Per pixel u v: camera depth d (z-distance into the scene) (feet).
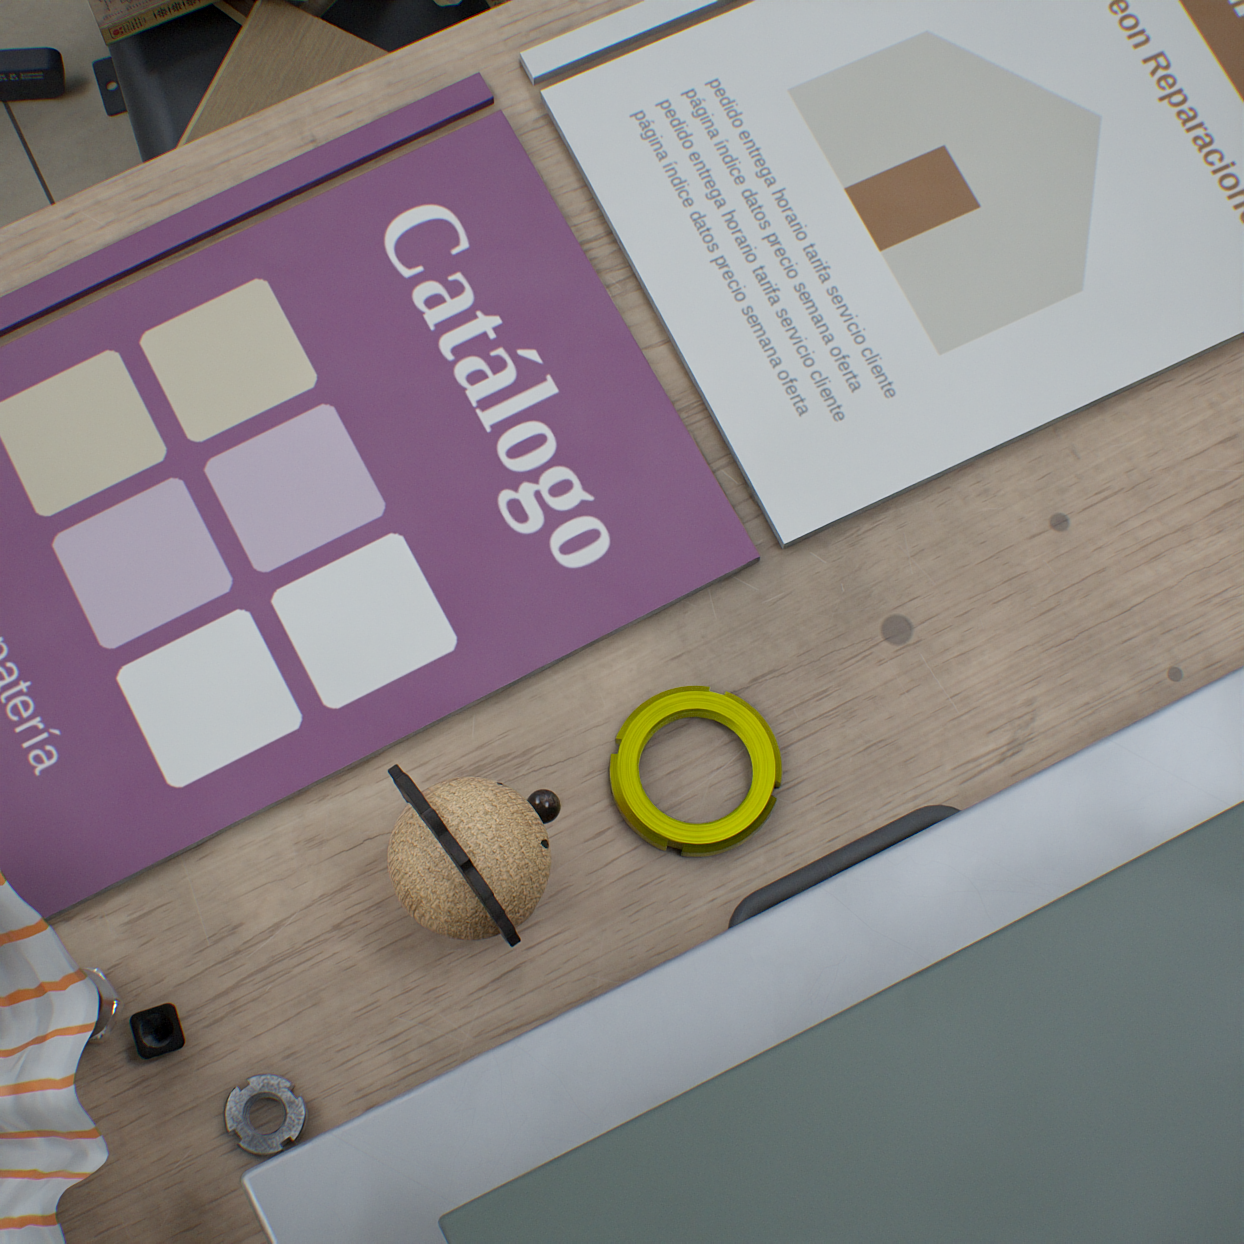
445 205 3.013
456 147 3.036
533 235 3.003
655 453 2.923
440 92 3.058
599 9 3.115
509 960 2.765
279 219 3.005
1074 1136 1.971
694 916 2.783
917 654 2.875
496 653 2.850
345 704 2.830
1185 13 3.104
